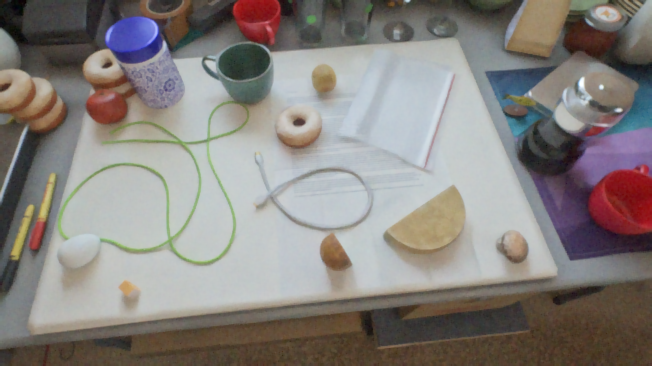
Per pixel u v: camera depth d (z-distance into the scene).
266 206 0.582
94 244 0.524
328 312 0.526
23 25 0.692
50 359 1.150
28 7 0.701
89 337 0.509
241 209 0.580
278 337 1.102
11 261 0.542
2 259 0.557
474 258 0.538
